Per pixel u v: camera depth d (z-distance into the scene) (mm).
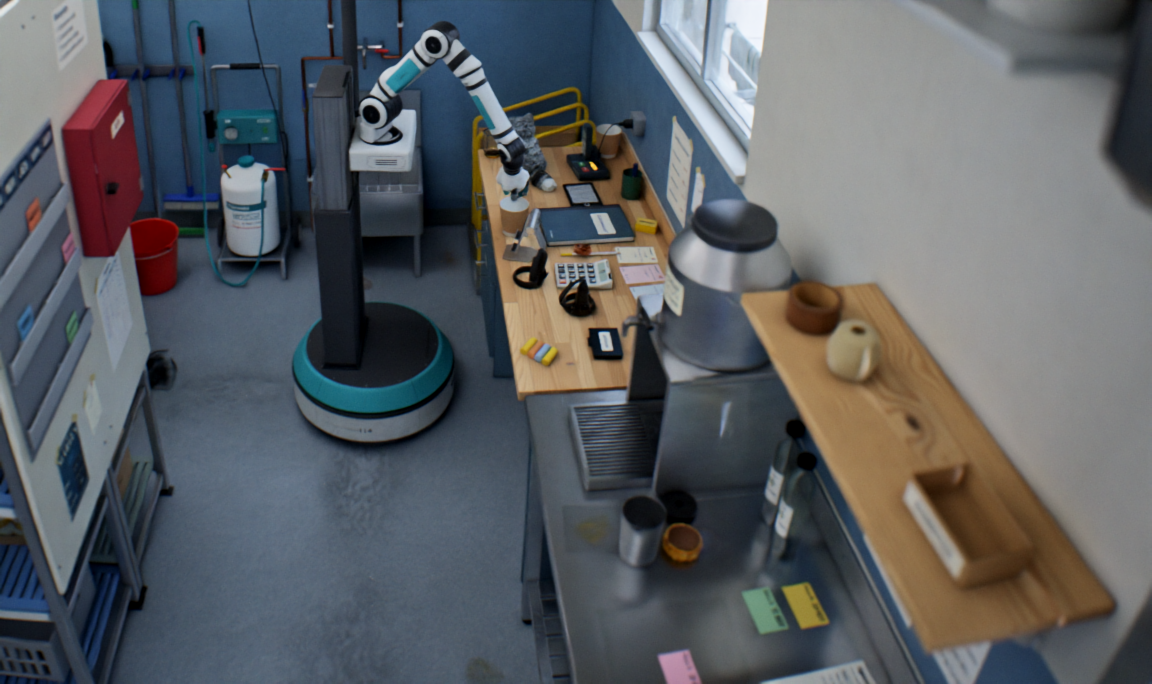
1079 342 1057
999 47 835
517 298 2719
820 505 1767
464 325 3807
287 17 4187
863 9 1683
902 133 1538
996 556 973
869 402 1319
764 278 1756
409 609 2492
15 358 1716
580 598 1639
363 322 3374
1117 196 1004
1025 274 1181
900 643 1413
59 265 2013
